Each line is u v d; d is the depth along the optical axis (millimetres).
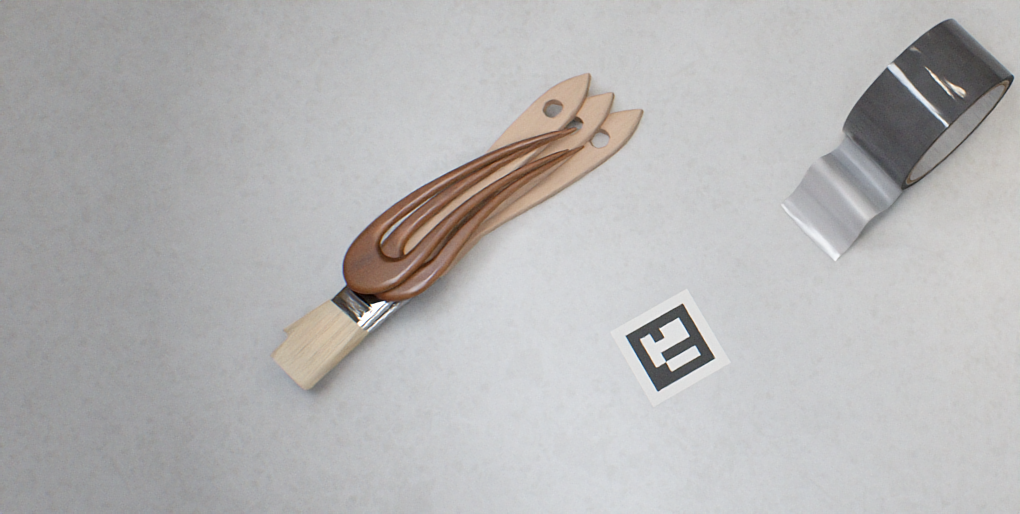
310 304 902
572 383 896
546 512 876
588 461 885
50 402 882
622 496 880
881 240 925
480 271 911
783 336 908
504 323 903
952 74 855
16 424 878
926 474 890
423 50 944
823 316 912
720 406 896
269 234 911
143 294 899
